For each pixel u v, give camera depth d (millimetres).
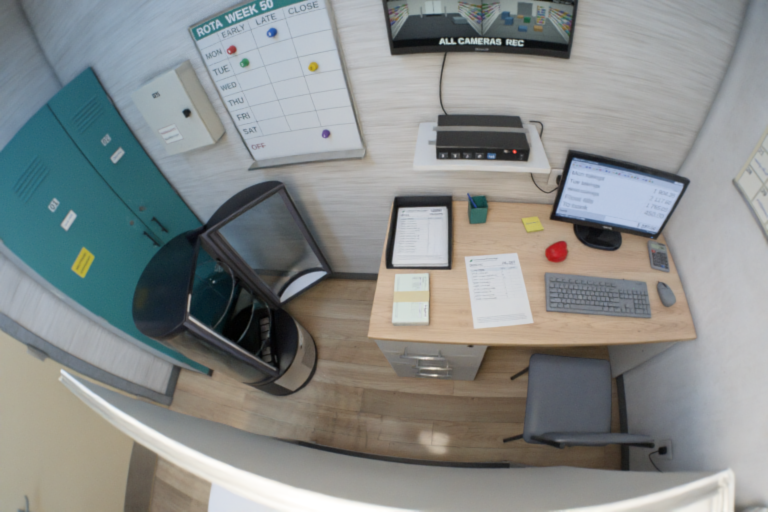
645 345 1176
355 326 1852
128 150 1018
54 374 790
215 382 1714
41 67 505
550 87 819
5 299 540
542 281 1058
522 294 1040
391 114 995
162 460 1400
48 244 647
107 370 1159
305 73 853
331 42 760
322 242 1717
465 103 926
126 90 823
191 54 753
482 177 1199
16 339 589
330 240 1693
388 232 1186
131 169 1060
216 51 751
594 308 952
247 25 686
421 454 1404
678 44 544
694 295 877
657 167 969
